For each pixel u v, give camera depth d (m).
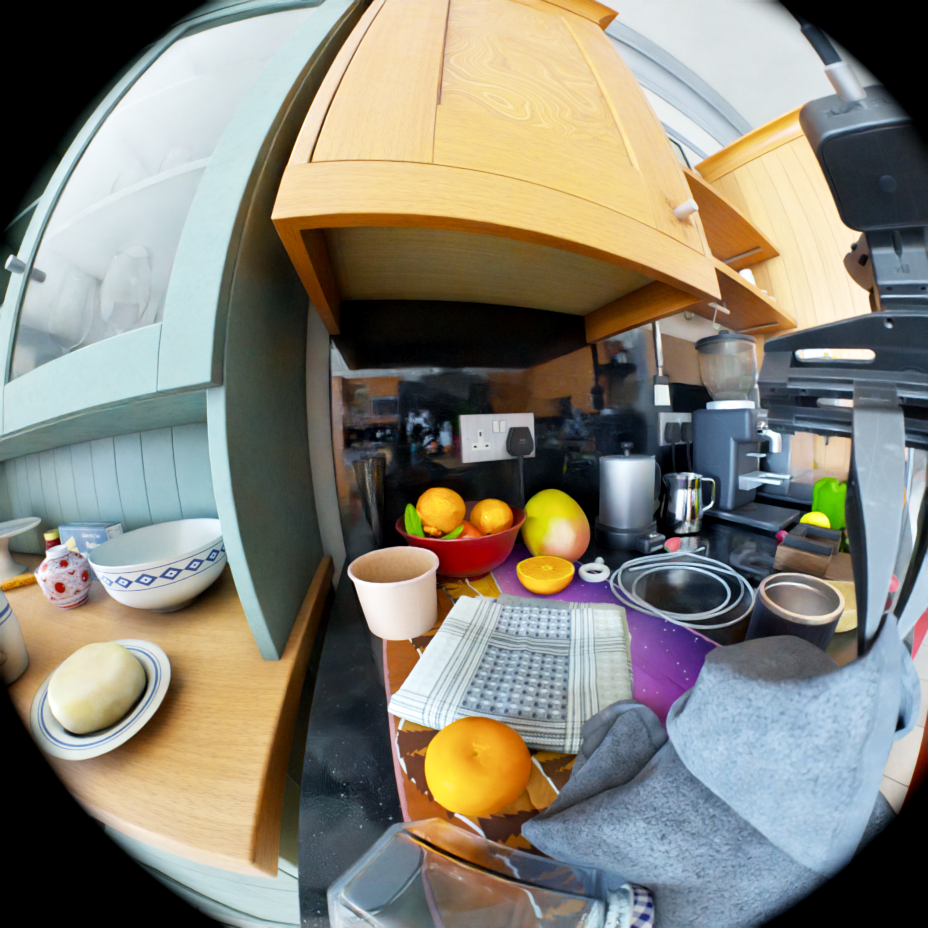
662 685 0.181
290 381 0.377
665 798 0.057
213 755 0.092
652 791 0.063
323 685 0.194
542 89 0.223
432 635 0.280
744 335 0.460
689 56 0.474
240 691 0.164
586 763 0.108
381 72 0.151
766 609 0.165
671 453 0.748
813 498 0.387
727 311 0.660
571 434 0.630
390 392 0.502
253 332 0.240
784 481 0.556
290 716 0.170
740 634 0.211
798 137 0.355
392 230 0.288
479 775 0.095
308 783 0.100
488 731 0.120
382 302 0.482
